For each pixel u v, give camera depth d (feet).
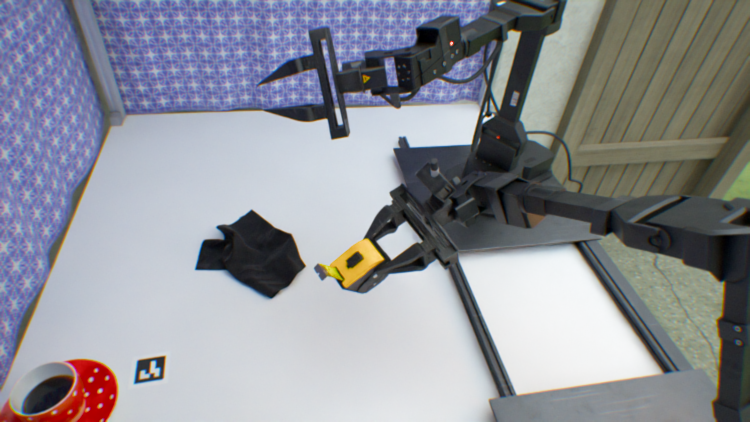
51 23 3.264
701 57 6.314
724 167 7.297
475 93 4.894
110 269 2.978
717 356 6.006
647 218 1.675
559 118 6.226
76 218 3.294
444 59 2.201
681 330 6.273
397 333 2.760
